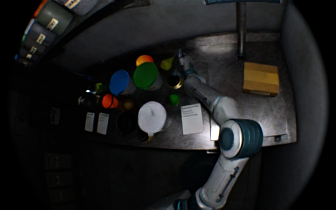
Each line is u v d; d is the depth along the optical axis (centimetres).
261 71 50.6
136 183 165.4
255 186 112.8
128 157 177.9
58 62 92.5
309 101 37.0
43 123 179.4
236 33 62.6
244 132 26.4
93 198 188.4
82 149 218.1
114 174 181.1
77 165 215.9
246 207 109.2
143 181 162.5
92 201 188.2
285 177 54.1
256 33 58.6
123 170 176.8
